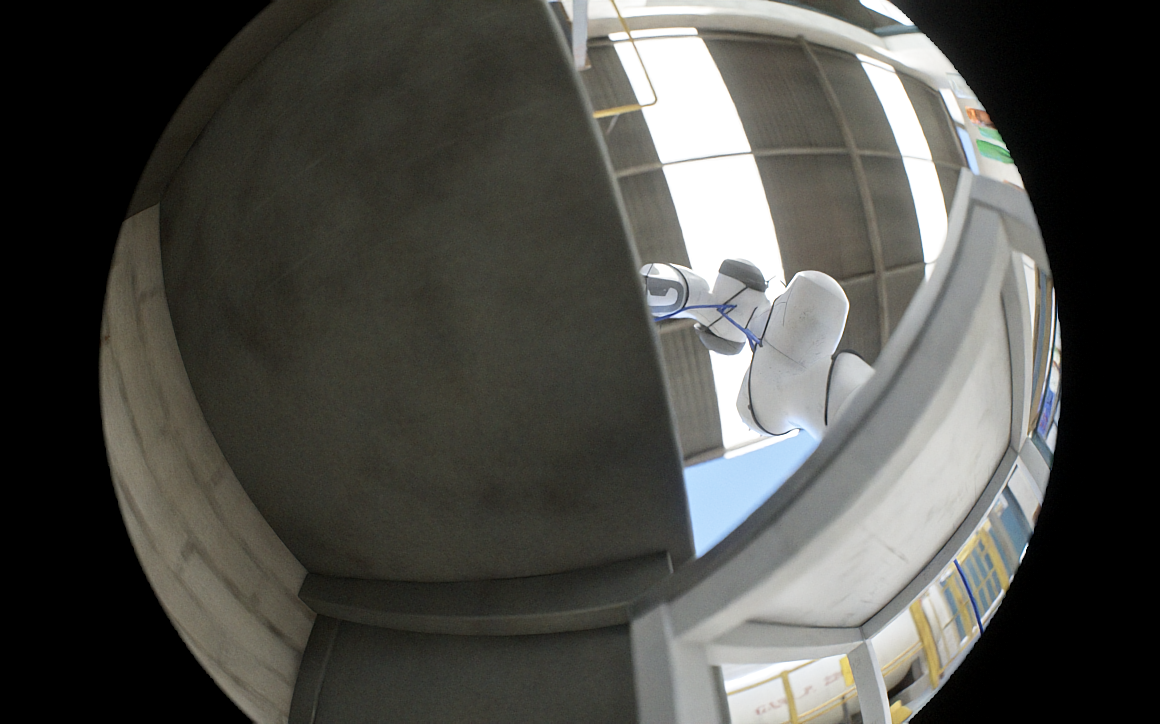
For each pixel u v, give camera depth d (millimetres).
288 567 413
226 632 192
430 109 214
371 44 177
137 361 179
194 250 231
